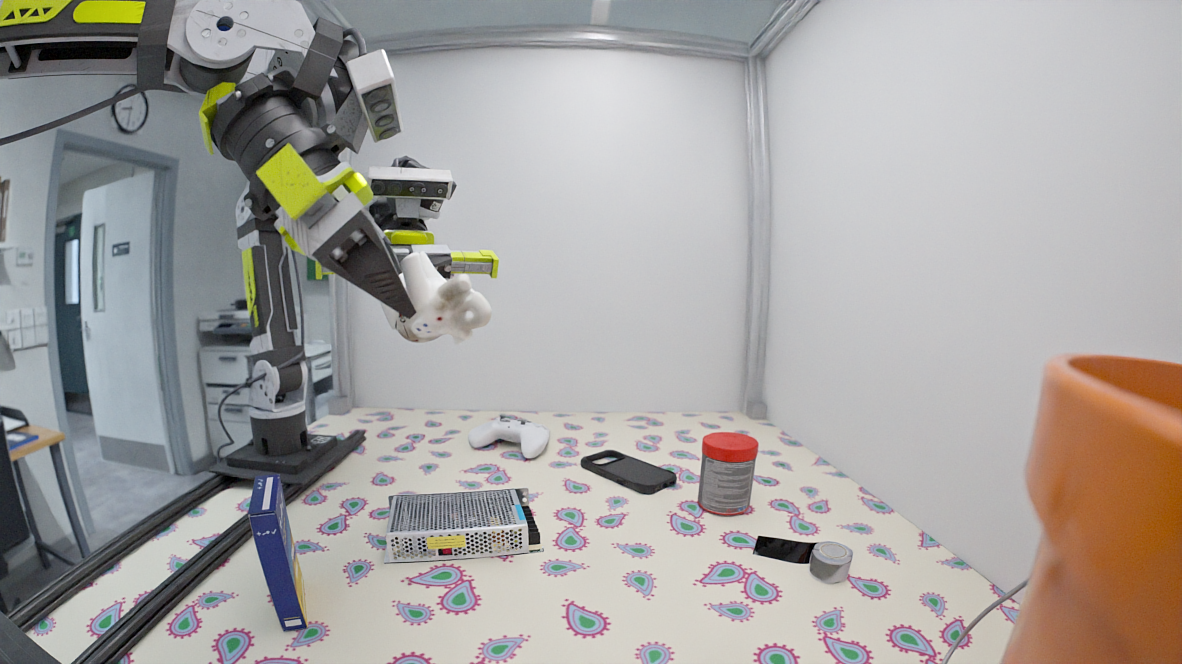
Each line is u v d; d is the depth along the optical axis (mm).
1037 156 294
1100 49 172
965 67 364
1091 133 218
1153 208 167
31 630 161
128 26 136
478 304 268
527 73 954
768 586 417
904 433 545
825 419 764
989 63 325
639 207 1015
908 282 539
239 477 555
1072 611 52
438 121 962
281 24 212
